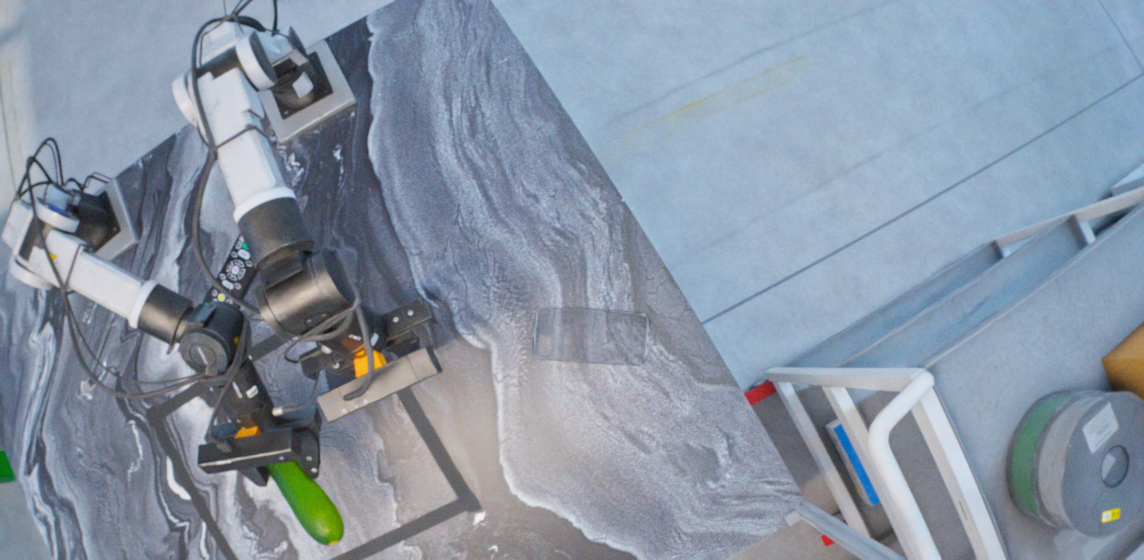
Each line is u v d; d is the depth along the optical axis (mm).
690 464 932
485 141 972
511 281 954
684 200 1684
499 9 1732
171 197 965
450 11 992
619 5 1734
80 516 915
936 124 1709
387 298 951
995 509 803
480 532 922
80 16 1746
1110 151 1711
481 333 948
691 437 935
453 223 961
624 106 1706
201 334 639
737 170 1692
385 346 688
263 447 684
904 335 1155
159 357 942
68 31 1742
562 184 967
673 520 925
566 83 1712
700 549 921
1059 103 1723
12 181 1692
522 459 932
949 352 798
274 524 920
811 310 1661
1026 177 1698
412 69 983
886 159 1698
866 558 668
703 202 1684
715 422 937
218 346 648
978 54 1733
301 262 541
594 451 933
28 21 1750
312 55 965
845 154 1698
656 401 940
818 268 1670
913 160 1699
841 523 771
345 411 644
